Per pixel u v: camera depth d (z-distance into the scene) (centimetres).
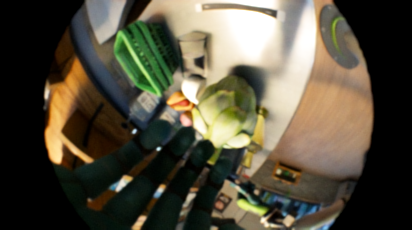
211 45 14.0
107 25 18.6
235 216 174.8
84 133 18.7
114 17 16.0
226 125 9.7
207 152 6.6
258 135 14.4
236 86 11.4
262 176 227.1
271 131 21.0
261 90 15.1
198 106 11.7
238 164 20.0
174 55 19.5
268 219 12.7
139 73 29.0
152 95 41.4
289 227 7.0
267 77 12.7
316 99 65.1
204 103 11.1
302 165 159.2
